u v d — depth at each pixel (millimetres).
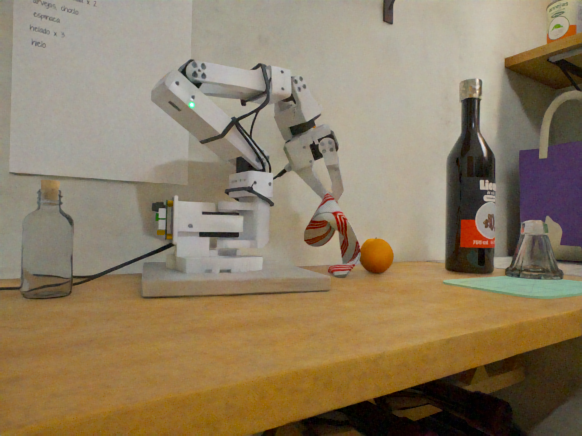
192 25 588
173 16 570
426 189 871
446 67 911
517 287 456
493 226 624
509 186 1054
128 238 540
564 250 896
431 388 439
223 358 202
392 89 815
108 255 526
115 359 197
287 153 547
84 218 511
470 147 623
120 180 532
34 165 478
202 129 454
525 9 1101
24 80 474
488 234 616
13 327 252
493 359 278
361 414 373
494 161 627
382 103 799
